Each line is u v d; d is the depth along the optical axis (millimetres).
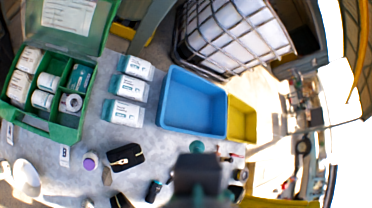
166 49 1534
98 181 305
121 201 268
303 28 3843
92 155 256
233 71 1679
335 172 2509
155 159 439
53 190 197
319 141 7429
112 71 419
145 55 1347
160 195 407
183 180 68
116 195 310
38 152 204
